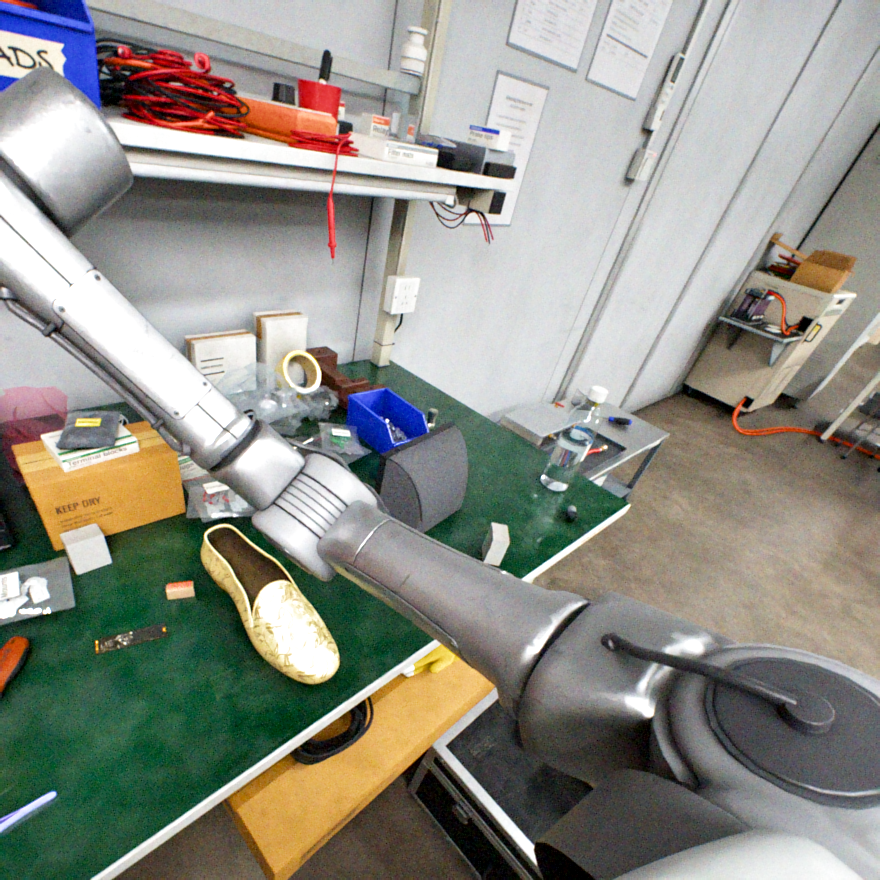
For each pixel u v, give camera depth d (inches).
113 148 12.82
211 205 36.34
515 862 38.68
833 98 100.62
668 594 80.17
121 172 13.33
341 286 48.24
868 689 7.71
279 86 27.84
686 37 59.91
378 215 46.23
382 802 48.59
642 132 65.35
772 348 127.26
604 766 10.04
